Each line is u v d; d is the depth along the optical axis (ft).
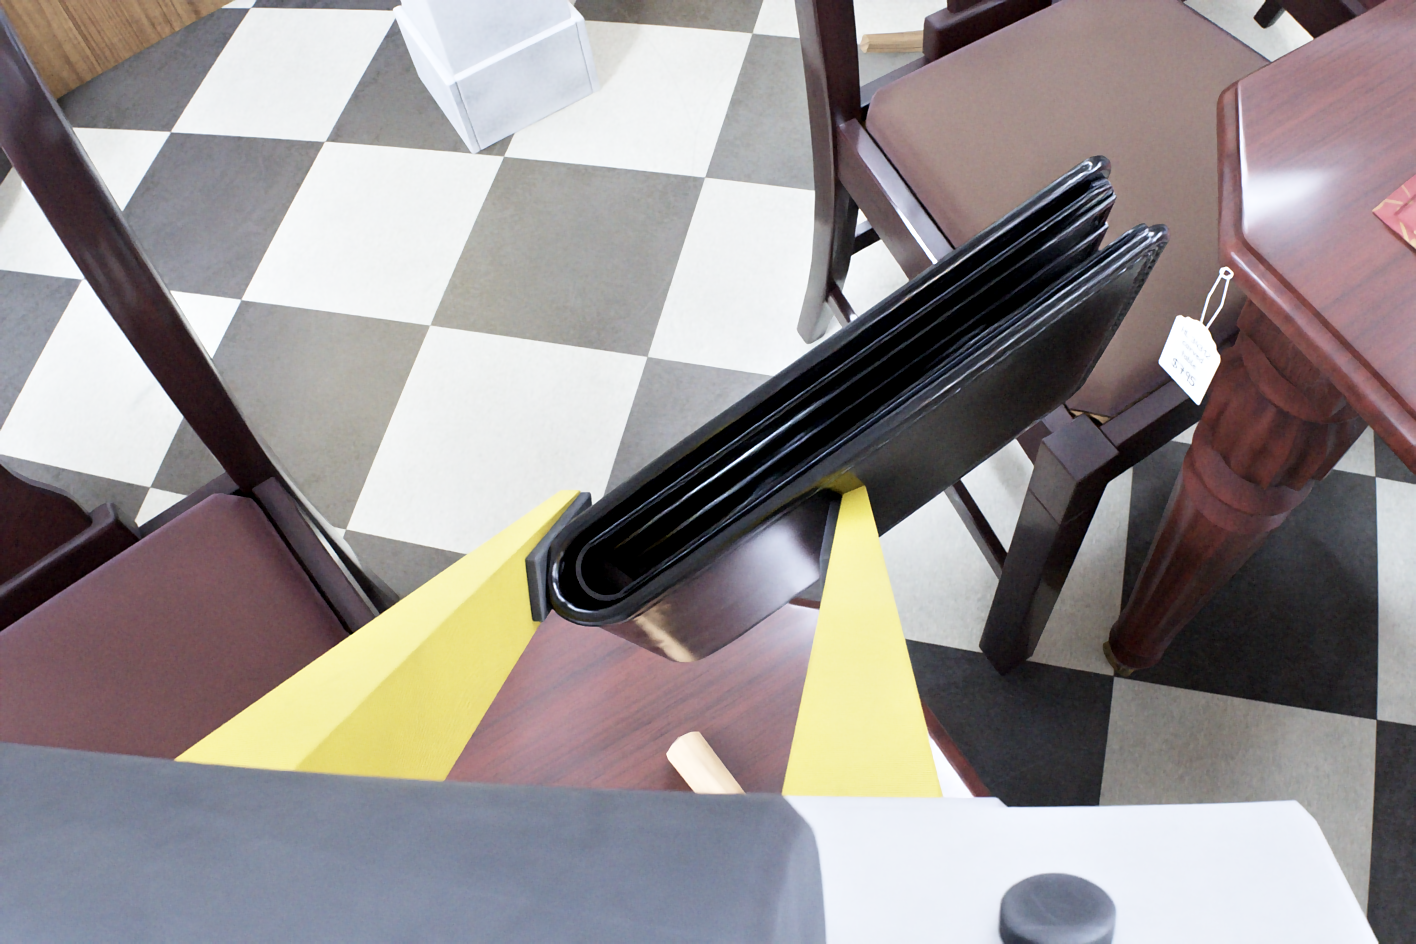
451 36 4.905
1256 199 1.800
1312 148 1.843
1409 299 1.683
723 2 5.797
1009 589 3.501
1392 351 1.642
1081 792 3.791
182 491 4.719
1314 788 3.693
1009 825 0.215
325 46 5.982
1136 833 0.208
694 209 5.142
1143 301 2.821
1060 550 3.118
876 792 0.311
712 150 5.302
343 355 4.961
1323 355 1.697
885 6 5.673
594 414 4.686
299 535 2.866
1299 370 2.119
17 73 1.978
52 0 5.636
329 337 5.017
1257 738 3.801
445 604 0.480
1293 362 2.125
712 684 1.513
